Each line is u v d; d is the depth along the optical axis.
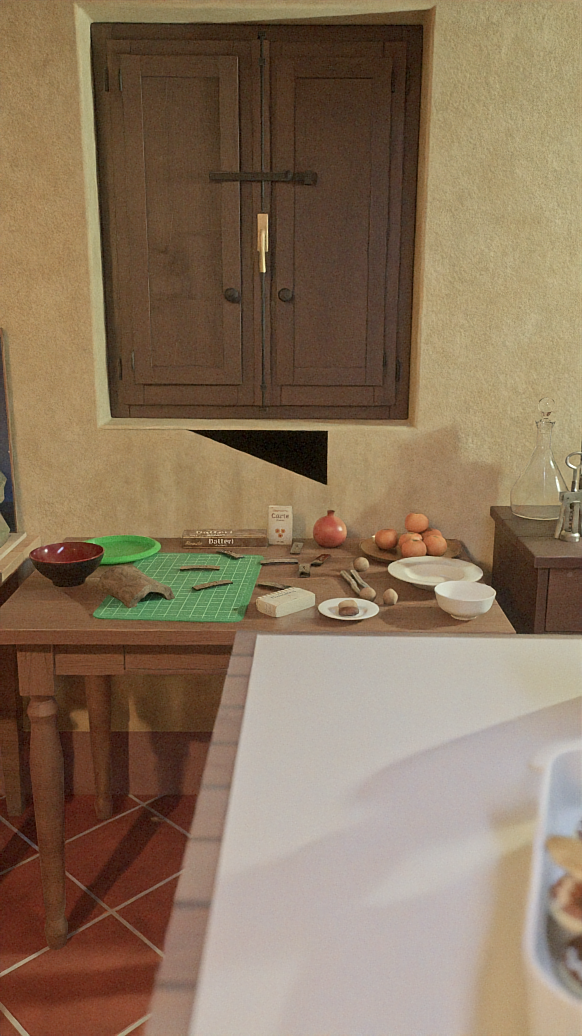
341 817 0.838
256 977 0.646
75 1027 1.761
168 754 2.517
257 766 0.925
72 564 1.897
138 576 1.880
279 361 2.337
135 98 2.186
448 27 2.070
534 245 2.184
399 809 0.851
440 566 2.029
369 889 0.739
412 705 1.061
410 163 2.252
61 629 1.714
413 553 2.115
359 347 2.336
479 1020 0.611
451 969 0.655
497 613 1.807
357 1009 0.619
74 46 2.081
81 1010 1.801
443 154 2.135
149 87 2.187
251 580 1.992
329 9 2.070
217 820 0.836
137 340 2.325
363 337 2.330
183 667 1.798
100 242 2.288
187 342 2.334
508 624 1.748
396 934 0.689
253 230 2.264
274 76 2.190
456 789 0.886
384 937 0.686
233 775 0.912
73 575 1.919
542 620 1.940
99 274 2.277
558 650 1.225
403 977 0.647
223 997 0.629
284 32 2.182
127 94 2.184
